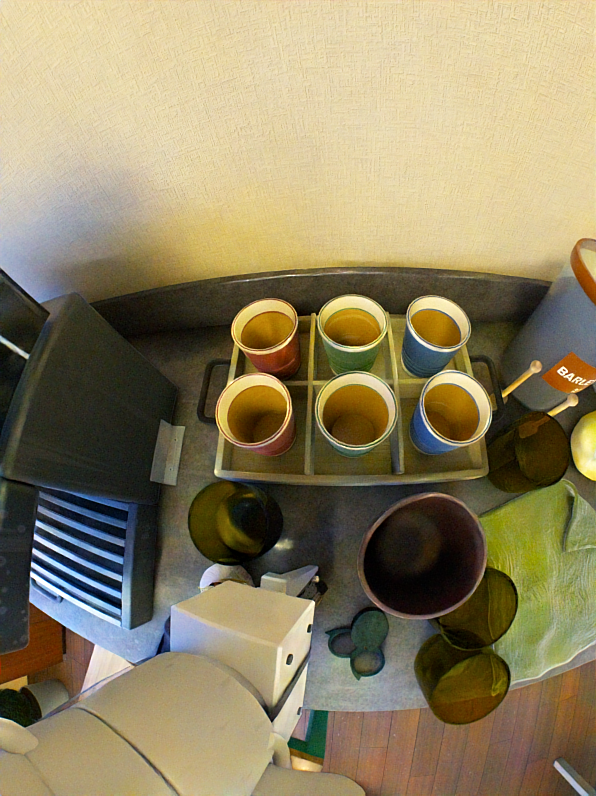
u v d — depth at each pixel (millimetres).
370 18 91
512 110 130
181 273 356
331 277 322
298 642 108
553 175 171
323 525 282
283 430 236
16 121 114
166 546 285
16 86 85
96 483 210
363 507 285
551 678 514
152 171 213
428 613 140
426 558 219
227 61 125
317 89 150
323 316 289
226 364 349
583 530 207
